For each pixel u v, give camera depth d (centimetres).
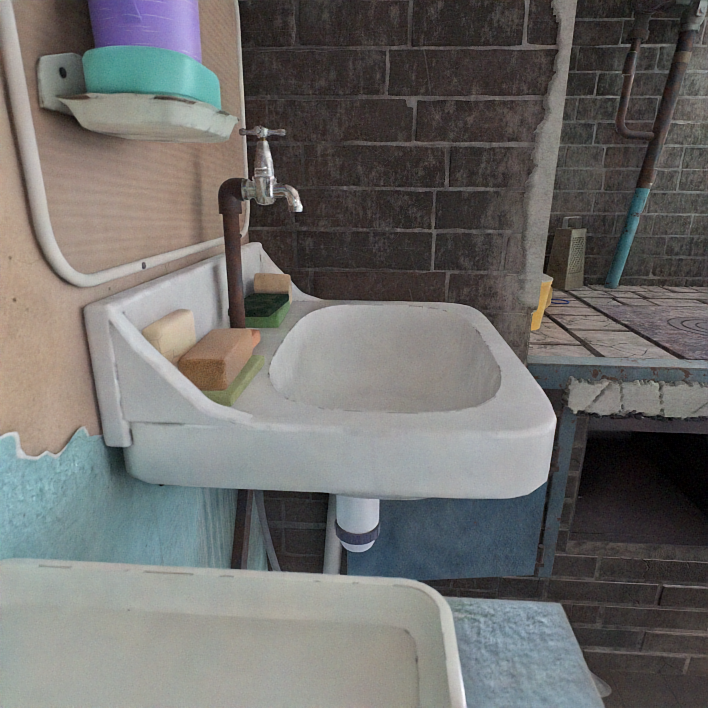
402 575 109.3
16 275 35.3
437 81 85.0
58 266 38.4
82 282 41.2
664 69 162.8
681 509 122.5
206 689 25.2
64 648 27.3
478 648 27.9
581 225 179.5
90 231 42.9
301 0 82.5
